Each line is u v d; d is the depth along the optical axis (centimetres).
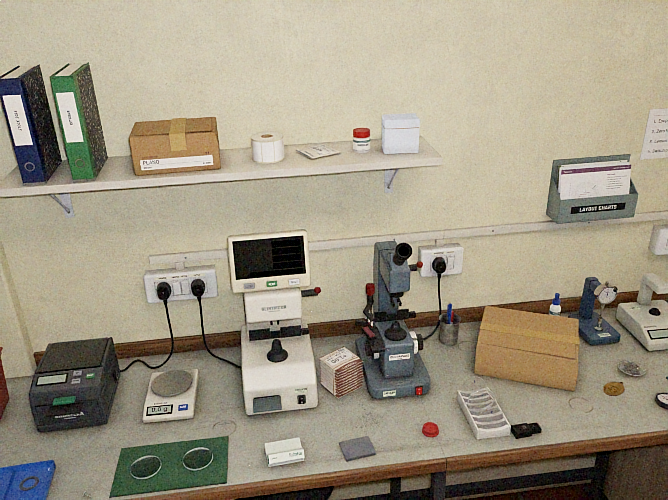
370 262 187.5
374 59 161.9
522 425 155.0
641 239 197.6
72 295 178.4
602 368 177.6
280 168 150.7
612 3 164.5
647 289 192.9
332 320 194.4
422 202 181.4
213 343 190.3
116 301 181.2
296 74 160.8
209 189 170.7
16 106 136.7
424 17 159.2
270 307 153.7
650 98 177.5
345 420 161.1
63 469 149.2
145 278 174.5
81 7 147.4
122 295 180.6
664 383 171.1
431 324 198.7
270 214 176.3
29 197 164.8
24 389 176.6
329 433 157.1
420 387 166.6
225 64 157.3
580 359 181.6
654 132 182.0
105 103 157.3
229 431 158.8
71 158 143.1
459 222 185.9
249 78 159.6
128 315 183.7
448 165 177.6
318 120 166.7
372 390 166.6
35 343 183.3
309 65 160.3
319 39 157.9
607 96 175.4
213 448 153.1
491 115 173.0
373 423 159.9
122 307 182.3
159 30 151.8
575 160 182.1
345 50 159.9
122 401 170.5
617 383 171.3
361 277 189.3
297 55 158.8
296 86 162.1
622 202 182.1
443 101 169.3
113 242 173.3
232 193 172.1
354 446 151.7
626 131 180.9
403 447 152.1
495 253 192.3
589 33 167.1
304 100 163.9
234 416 163.7
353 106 166.4
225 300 186.1
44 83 153.3
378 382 167.9
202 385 175.6
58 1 146.2
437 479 155.0
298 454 146.9
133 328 185.8
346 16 156.5
